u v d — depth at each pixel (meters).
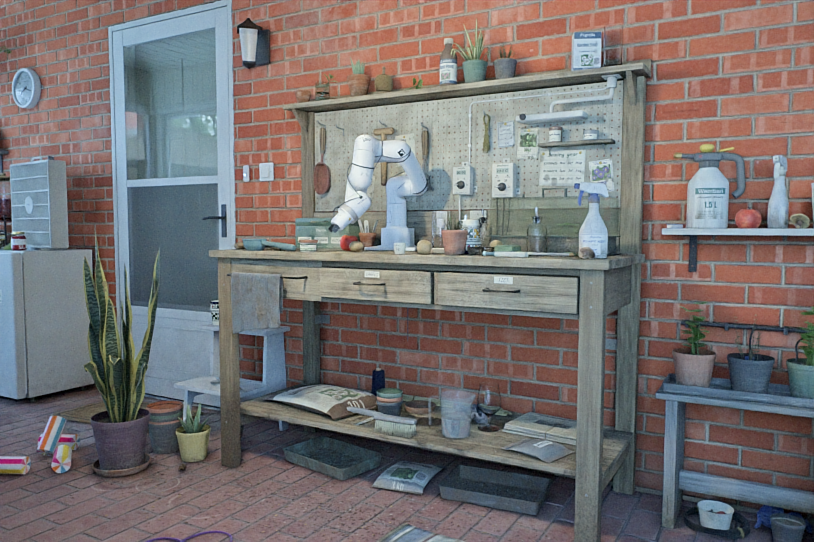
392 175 2.803
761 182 2.153
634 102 2.278
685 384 2.118
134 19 3.603
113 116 3.739
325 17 2.972
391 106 2.785
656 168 2.312
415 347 2.843
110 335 2.526
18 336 3.502
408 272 2.155
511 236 2.204
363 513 2.216
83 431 3.100
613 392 2.435
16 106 4.202
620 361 2.366
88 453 2.800
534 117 2.381
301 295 2.406
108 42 3.724
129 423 2.529
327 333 3.076
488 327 2.667
